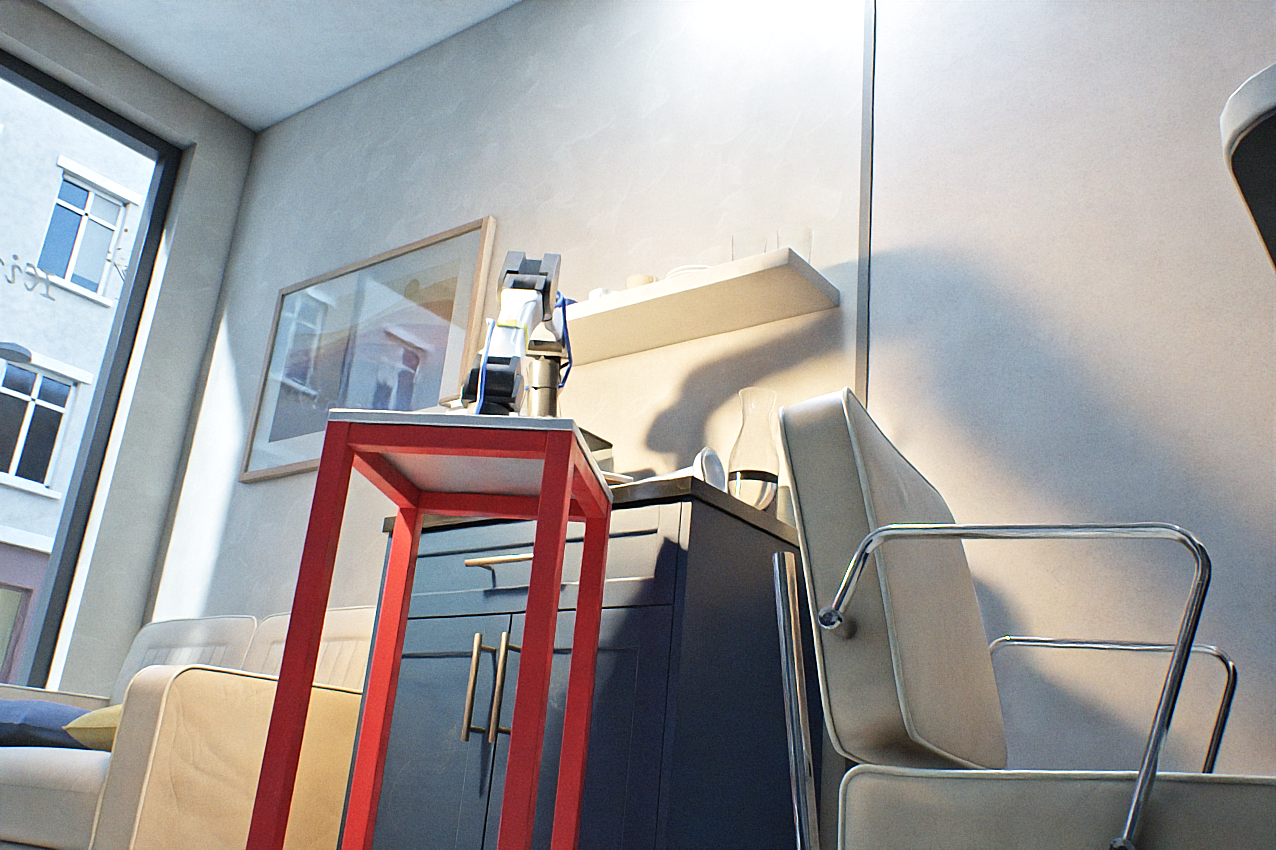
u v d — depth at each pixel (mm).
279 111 3896
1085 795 899
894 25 2367
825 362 2201
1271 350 1705
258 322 3595
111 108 3685
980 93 2179
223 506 3373
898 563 1101
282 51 3583
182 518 3496
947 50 2261
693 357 2415
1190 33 1951
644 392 2470
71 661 3267
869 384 2123
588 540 1693
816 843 1031
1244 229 1788
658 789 1593
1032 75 2120
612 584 1764
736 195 2490
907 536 1015
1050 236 1991
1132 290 1868
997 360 1977
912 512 1251
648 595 1714
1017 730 1756
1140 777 858
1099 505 1789
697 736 1649
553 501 1405
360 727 2016
